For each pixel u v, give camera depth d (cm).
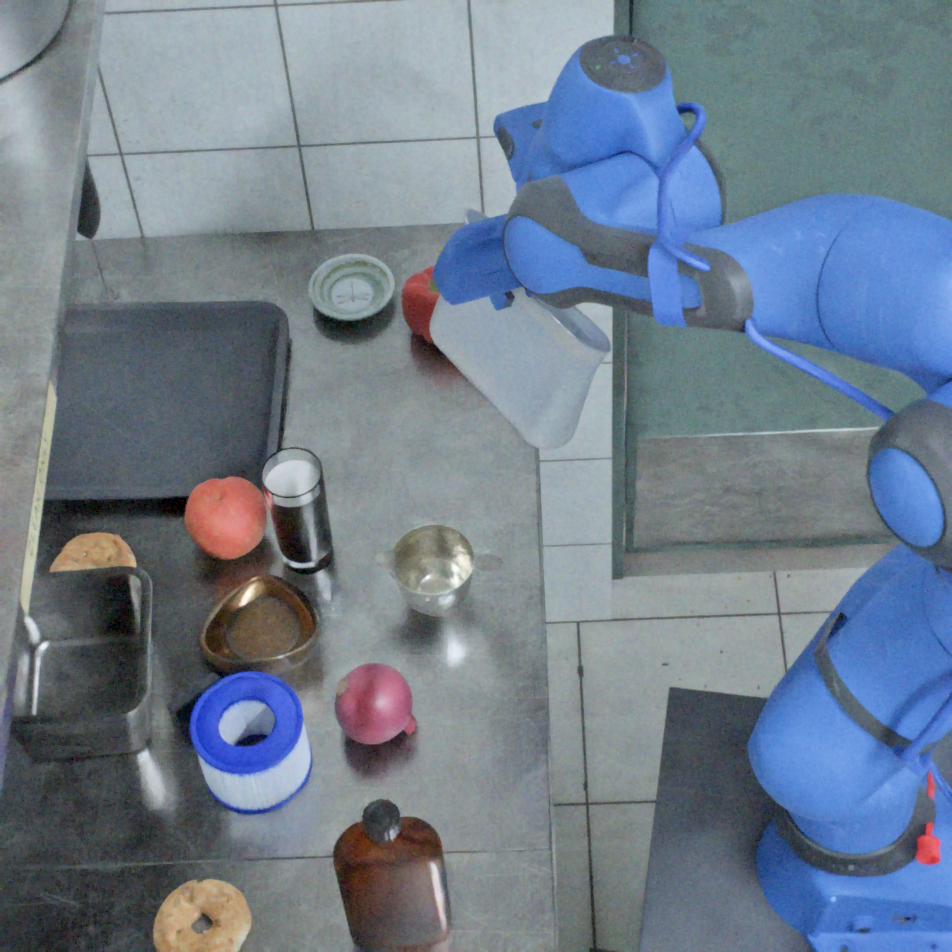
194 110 228.8
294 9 217.6
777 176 253.0
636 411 289.4
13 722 194.0
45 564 216.5
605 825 292.4
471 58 223.1
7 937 192.3
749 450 296.6
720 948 188.4
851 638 155.6
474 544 214.8
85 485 221.7
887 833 176.0
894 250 137.9
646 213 160.0
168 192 238.9
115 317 234.2
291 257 239.7
